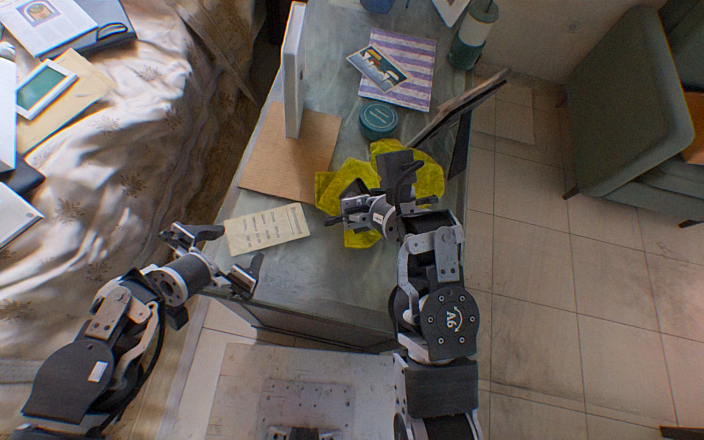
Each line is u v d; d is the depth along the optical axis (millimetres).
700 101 1344
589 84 1642
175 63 1109
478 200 1655
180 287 422
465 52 829
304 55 662
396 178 387
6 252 816
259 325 1135
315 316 587
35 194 857
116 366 357
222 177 1521
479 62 1958
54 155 878
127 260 1035
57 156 871
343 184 654
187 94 1129
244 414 763
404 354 368
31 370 803
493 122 1885
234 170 1545
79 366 319
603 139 1456
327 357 835
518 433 1249
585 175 1518
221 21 1222
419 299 353
